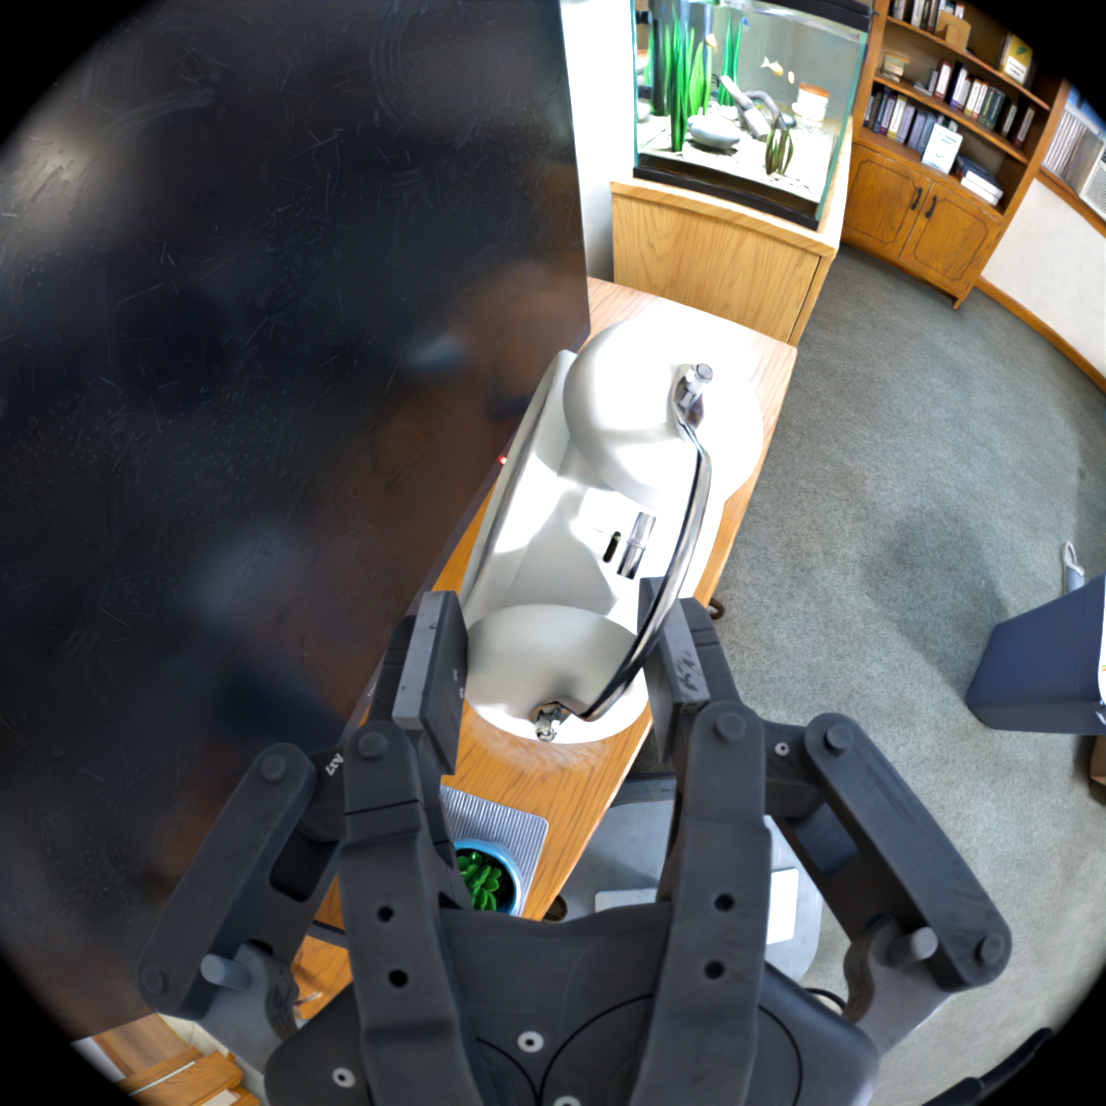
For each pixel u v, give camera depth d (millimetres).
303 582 290
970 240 1005
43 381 87
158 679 190
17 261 53
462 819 474
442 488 415
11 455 83
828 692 983
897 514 1099
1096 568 932
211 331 154
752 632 1051
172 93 65
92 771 147
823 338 1309
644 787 841
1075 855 623
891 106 846
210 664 228
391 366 281
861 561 1072
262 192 135
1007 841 740
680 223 657
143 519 158
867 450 1168
